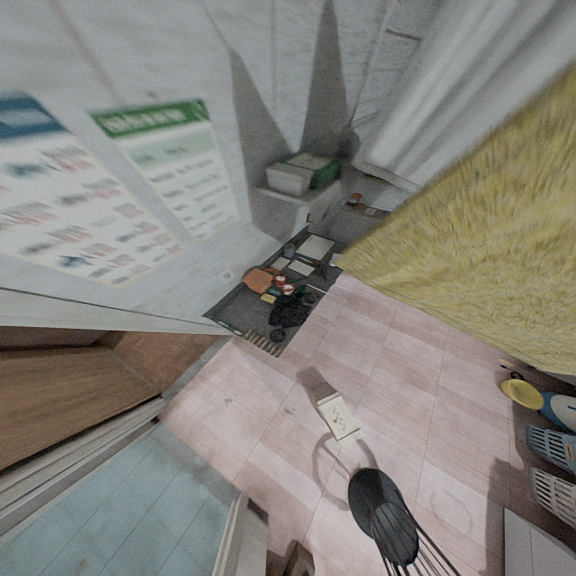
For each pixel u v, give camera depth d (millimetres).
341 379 1413
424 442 1195
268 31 283
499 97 235
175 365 1445
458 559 920
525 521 957
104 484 1046
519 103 233
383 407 1308
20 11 138
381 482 1077
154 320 515
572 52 191
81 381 1030
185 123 269
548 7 179
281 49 317
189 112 264
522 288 164
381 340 1614
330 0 332
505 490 1071
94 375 1128
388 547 845
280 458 1131
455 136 285
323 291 935
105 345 1527
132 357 1474
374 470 1108
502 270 155
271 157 479
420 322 1732
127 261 334
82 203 234
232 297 894
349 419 1058
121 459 1110
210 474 1081
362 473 1099
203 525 965
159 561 894
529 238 121
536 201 102
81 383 1017
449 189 119
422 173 350
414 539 861
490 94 237
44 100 170
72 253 259
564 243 116
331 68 446
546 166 90
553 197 98
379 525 826
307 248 1136
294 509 1007
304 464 1117
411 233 162
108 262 308
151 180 281
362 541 946
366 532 963
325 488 1058
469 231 133
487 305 202
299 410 1284
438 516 1004
